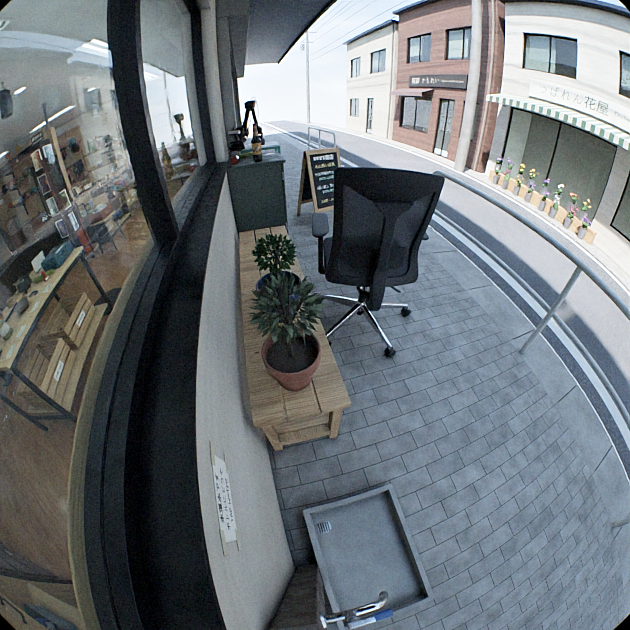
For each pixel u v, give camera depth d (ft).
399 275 4.039
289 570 1.994
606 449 2.625
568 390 3.920
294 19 5.288
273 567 1.495
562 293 3.490
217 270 2.689
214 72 3.456
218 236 3.064
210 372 1.691
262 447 3.188
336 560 2.374
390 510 2.861
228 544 0.947
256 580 1.024
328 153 7.922
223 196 4.059
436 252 7.876
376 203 2.842
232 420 1.976
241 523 1.281
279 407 2.557
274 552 1.750
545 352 4.761
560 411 3.616
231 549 0.948
